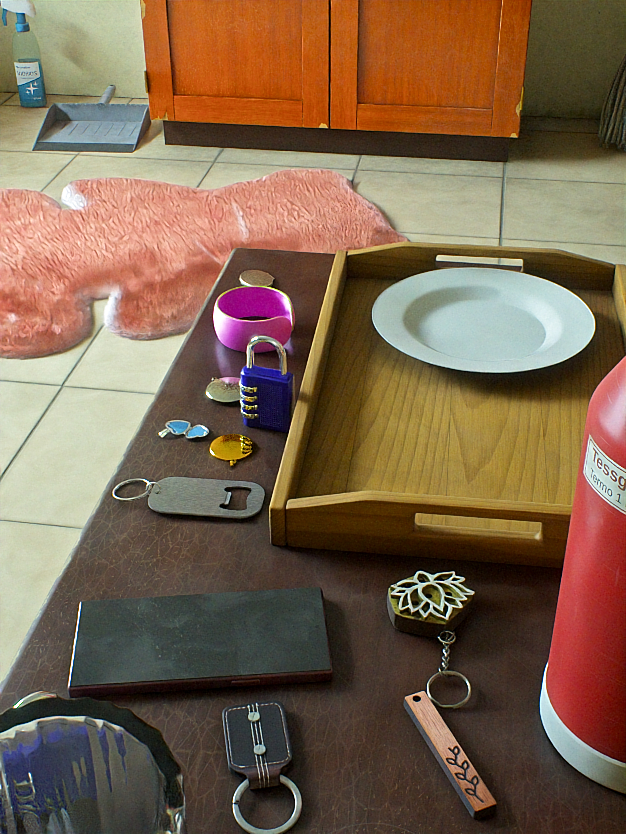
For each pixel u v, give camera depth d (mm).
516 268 1079
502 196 2337
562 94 2738
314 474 780
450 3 2304
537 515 686
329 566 711
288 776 572
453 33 2336
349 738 593
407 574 704
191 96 2500
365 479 774
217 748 588
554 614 672
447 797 561
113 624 655
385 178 2425
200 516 755
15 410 1642
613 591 503
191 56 2456
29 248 2074
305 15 2359
